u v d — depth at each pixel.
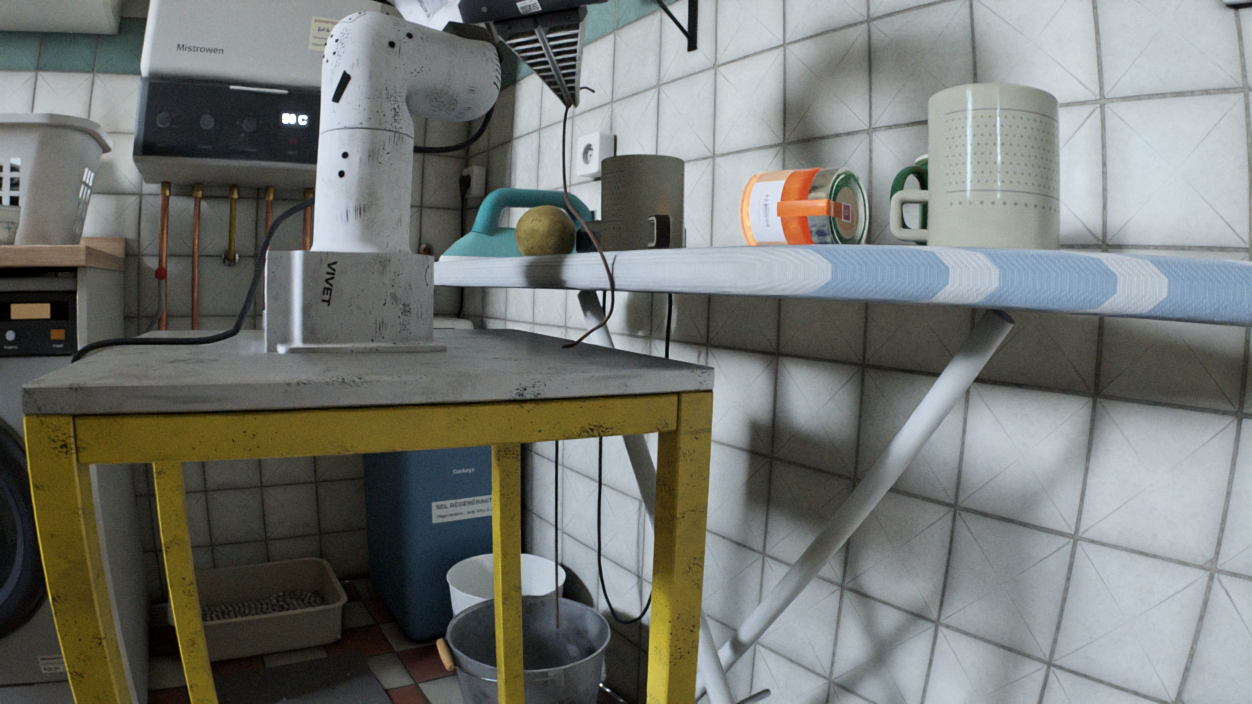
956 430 0.744
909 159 0.783
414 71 0.522
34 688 0.862
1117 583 0.580
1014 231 0.342
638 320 1.245
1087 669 0.597
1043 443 0.656
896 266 0.347
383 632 1.531
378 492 1.609
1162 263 0.274
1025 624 0.662
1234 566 0.482
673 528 0.470
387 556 1.577
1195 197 0.515
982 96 0.343
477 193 1.775
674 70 1.142
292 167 1.308
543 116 1.530
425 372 0.391
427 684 1.323
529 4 0.530
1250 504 0.475
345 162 0.497
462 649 1.141
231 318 1.569
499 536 0.816
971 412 0.727
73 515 0.282
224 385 0.321
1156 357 0.556
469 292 1.896
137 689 0.983
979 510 0.718
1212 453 0.508
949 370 0.505
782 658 0.966
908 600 0.792
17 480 0.827
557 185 1.478
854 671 0.856
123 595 1.036
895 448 0.546
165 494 0.618
